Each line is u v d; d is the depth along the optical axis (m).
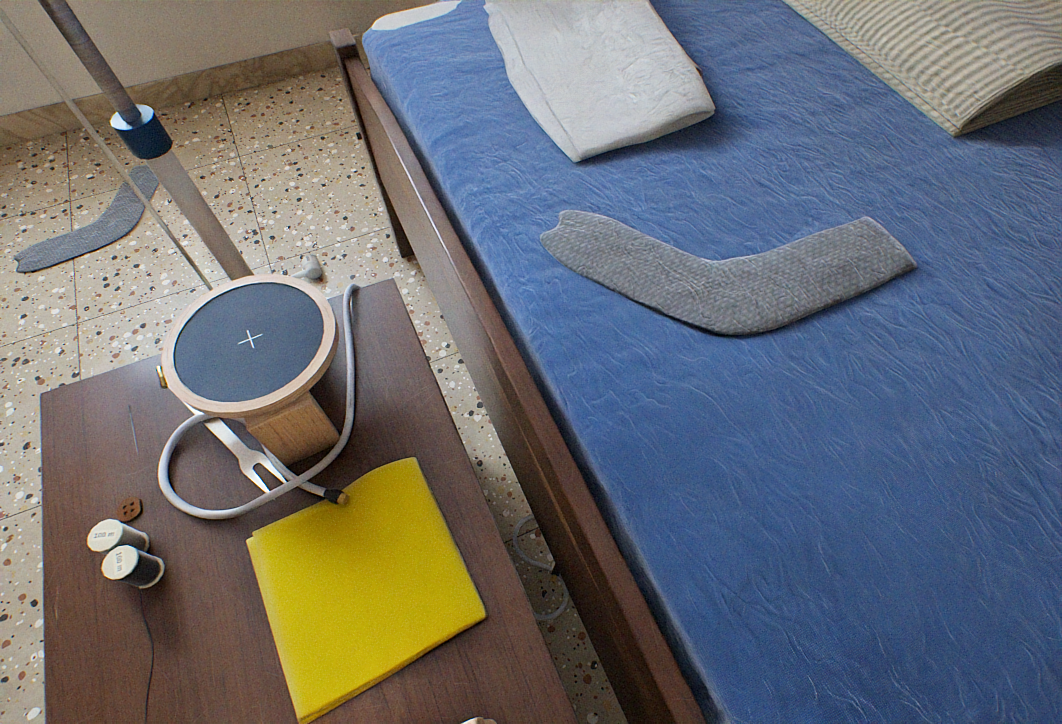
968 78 0.717
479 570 0.532
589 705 0.858
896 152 0.712
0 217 1.367
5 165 1.459
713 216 0.654
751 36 0.841
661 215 0.654
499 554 0.540
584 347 0.558
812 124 0.739
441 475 0.579
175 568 0.532
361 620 0.505
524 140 0.718
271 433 0.528
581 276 0.604
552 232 0.631
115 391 0.627
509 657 0.495
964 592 0.447
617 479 0.494
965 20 0.742
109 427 0.605
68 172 1.448
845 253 0.613
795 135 0.727
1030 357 0.558
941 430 0.518
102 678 0.485
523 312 0.587
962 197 0.671
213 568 0.532
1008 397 0.535
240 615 0.511
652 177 0.687
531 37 0.806
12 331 1.200
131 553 0.497
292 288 0.575
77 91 1.478
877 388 0.540
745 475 0.494
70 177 1.438
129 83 1.512
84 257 1.304
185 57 1.519
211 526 0.552
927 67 0.742
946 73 0.730
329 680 0.481
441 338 1.196
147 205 0.773
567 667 0.884
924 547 0.464
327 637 0.498
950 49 0.736
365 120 0.957
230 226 1.356
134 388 0.629
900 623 0.435
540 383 0.612
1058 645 0.427
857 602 0.442
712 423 0.519
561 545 0.629
